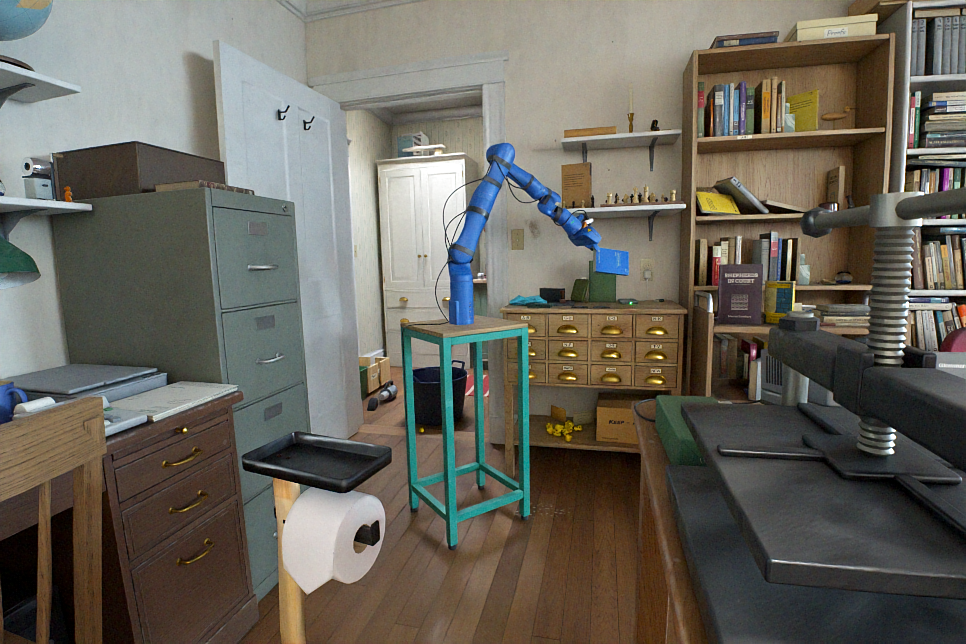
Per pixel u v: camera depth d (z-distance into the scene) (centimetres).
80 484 68.8
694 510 46.8
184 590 116.3
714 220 212.2
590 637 133.3
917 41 182.2
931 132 184.3
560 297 244.0
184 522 116.8
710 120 207.9
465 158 446.8
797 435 42.1
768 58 206.2
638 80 236.9
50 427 61.7
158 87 184.2
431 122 500.6
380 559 172.2
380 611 145.8
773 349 51.5
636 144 236.3
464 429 304.7
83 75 155.4
